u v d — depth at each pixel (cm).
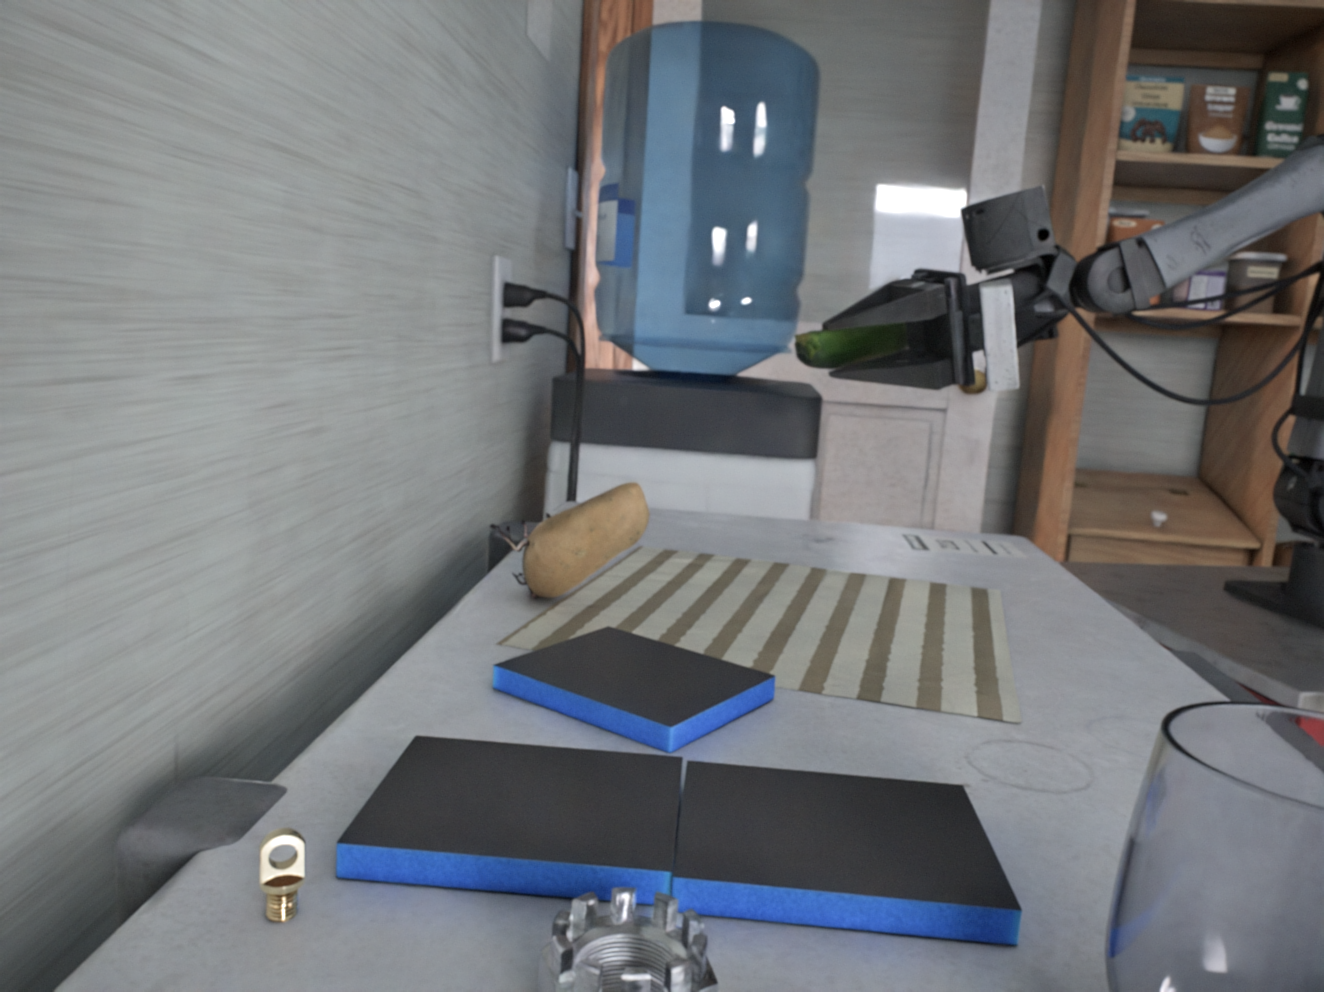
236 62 55.3
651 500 123.0
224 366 56.5
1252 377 243.7
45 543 42.9
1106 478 263.6
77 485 44.7
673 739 50.0
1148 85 225.7
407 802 40.5
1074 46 251.0
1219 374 260.9
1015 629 75.1
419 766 43.7
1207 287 224.6
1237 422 249.5
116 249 46.2
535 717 53.4
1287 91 222.3
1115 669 67.4
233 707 60.5
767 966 34.0
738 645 67.0
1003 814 45.9
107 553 47.2
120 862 39.4
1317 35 226.2
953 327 91.5
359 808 42.7
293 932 34.2
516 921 35.6
